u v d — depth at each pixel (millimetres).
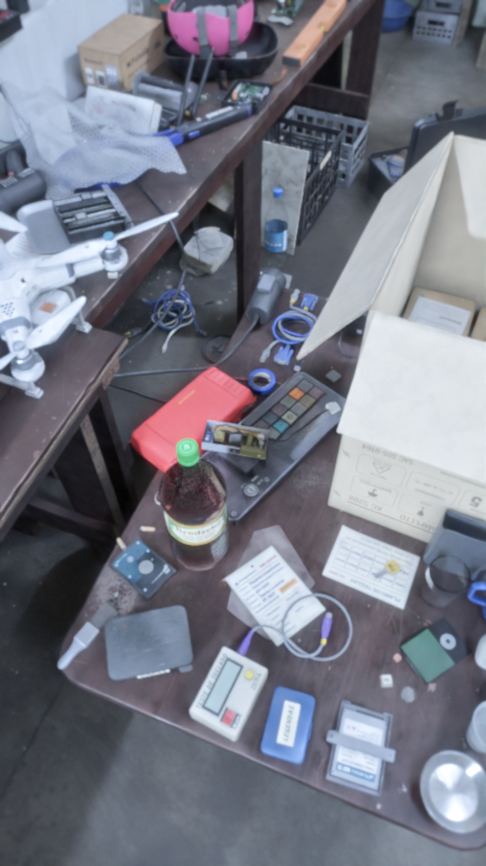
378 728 943
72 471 1300
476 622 1049
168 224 1271
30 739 1444
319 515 1171
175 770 1405
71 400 993
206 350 2177
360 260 969
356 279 913
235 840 1326
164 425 1234
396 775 915
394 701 975
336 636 1036
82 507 1437
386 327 776
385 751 920
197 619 1054
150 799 1371
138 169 1343
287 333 1433
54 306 941
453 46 3597
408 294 1251
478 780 893
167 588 1087
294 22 1852
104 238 949
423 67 3448
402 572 1102
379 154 2666
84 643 1021
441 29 3635
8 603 1638
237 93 1560
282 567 1106
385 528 1154
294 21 1850
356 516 1170
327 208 2671
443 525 1060
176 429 1228
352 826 1340
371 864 1300
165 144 1406
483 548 1000
